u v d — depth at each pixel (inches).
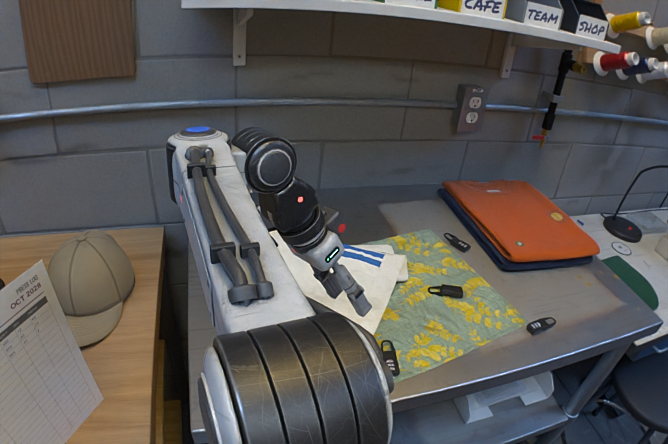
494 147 44.61
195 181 9.64
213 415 5.27
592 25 28.72
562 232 35.02
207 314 26.12
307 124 38.01
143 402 23.44
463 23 25.53
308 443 5.07
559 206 52.75
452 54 37.42
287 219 14.54
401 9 24.19
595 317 28.14
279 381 5.29
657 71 38.68
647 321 27.87
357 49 35.19
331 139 39.48
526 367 24.15
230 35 31.98
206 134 11.99
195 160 10.32
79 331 26.32
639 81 41.60
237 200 9.65
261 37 32.69
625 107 46.26
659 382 41.02
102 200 36.90
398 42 35.65
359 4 23.48
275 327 6.29
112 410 22.62
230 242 7.75
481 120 39.95
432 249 34.00
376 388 5.56
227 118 35.88
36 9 26.30
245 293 6.83
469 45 37.27
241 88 34.67
